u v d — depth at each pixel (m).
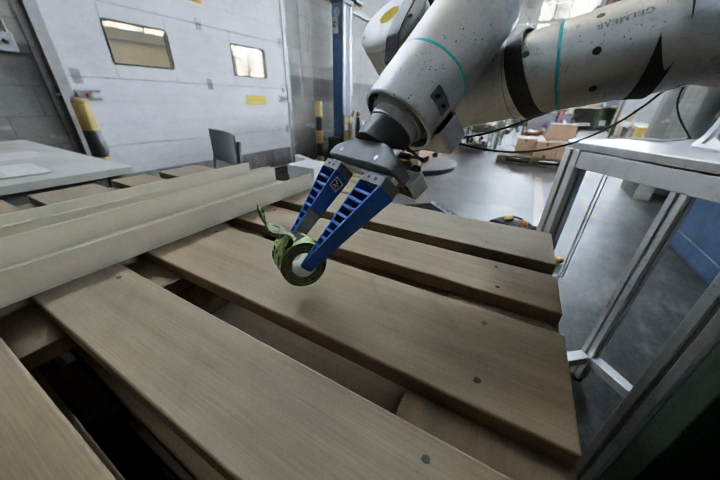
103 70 2.264
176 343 0.299
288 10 3.717
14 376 0.261
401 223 0.605
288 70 3.875
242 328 0.485
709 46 0.273
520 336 0.318
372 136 0.316
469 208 2.818
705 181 0.419
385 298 0.375
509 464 0.224
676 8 0.268
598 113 11.803
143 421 0.365
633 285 0.859
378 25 0.380
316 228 0.573
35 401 0.240
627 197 3.268
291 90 4.106
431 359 0.288
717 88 2.882
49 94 2.087
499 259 0.506
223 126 3.270
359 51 5.319
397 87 0.298
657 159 0.472
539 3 11.462
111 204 0.560
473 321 0.339
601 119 11.898
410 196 0.356
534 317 0.374
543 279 0.423
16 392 0.247
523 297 0.383
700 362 0.454
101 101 2.299
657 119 3.149
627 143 0.589
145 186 0.675
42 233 0.446
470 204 2.930
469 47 0.302
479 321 0.339
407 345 0.303
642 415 0.520
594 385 1.066
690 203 0.738
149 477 0.564
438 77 0.299
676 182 0.451
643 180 0.495
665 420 0.352
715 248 1.698
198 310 0.346
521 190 3.441
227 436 0.218
